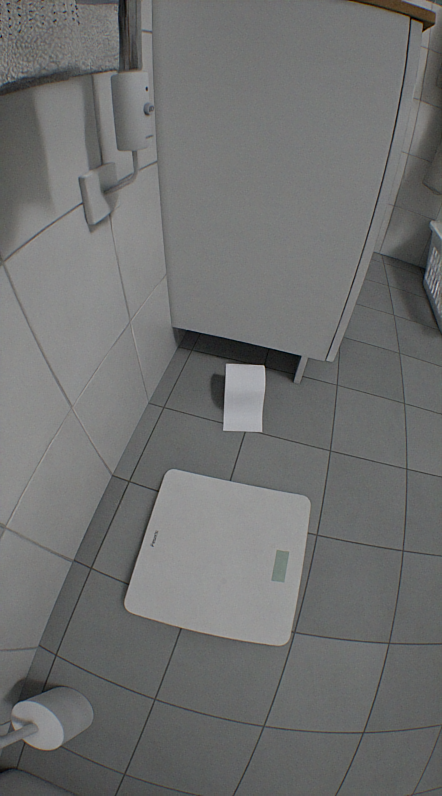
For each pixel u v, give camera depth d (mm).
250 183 475
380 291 1113
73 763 283
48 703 297
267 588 517
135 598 500
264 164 441
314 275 580
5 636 343
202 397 798
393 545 576
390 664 423
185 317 766
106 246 436
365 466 689
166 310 743
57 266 349
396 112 300
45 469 426
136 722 366
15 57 87
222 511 607
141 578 523
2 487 338
